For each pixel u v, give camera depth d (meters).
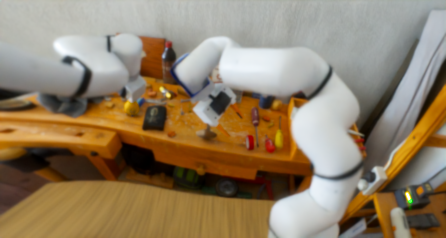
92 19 0.858
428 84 0.896
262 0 0.875
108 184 0.634
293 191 1.215
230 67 0.395
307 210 0.356
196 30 0.943
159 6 0.839
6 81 0.286
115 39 0.414
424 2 0.853
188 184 0.971
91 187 0.615
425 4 0.859
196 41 0.983
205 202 0.711
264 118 0.918
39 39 0.927
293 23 0.949
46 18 0.865
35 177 0.753
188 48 1.003
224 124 0.846
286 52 0.357
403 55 1.048
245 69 0.375
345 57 1.065
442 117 0.471
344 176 0.314
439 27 0.834
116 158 1.092
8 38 0.931
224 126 0.838
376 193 0.695
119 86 0.405
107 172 0.877
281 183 1.223
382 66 1.095
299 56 0.368
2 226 0.537
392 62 1.079
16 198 0.728
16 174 0.718
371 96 1.228
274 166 0.805
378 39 0.995
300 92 1.134
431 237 0.584
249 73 0.371
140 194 0.643
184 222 0.623
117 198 0.608
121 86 0.412
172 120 0.786
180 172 0.975
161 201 0.653
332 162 0.306
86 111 0.686
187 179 0.969
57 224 0.540
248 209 0.738
